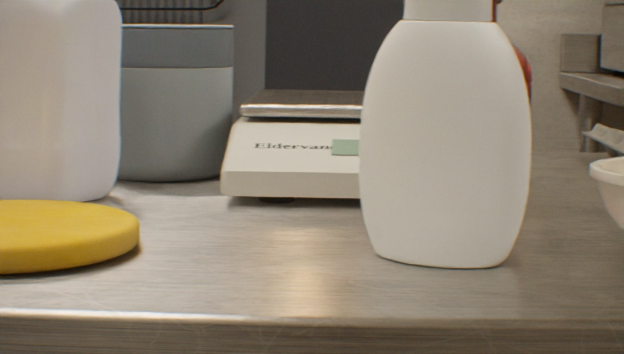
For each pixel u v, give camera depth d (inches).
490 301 19.36
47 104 26.89
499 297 19.65
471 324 18.16
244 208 28.43
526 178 21.64
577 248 23.97
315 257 22.77
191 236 24.72
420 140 21.44
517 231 21.91
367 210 22.67
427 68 21.31
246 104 31.17
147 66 31.58
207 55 32.01
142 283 20.29
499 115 21.12
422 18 21.53
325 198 30.19
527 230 25.99
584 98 105.70
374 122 22.17
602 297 19.68
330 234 25.21
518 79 21.39
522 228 26.23
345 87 81.98
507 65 21.28
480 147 21.14
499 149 21.17
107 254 21.48
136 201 29.21
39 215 23.11
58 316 18.23
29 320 18.23
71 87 27.25
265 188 28.43
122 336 18.25
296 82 76.83
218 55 32.31
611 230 26.08
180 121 31.91
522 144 21.39
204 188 31.60
